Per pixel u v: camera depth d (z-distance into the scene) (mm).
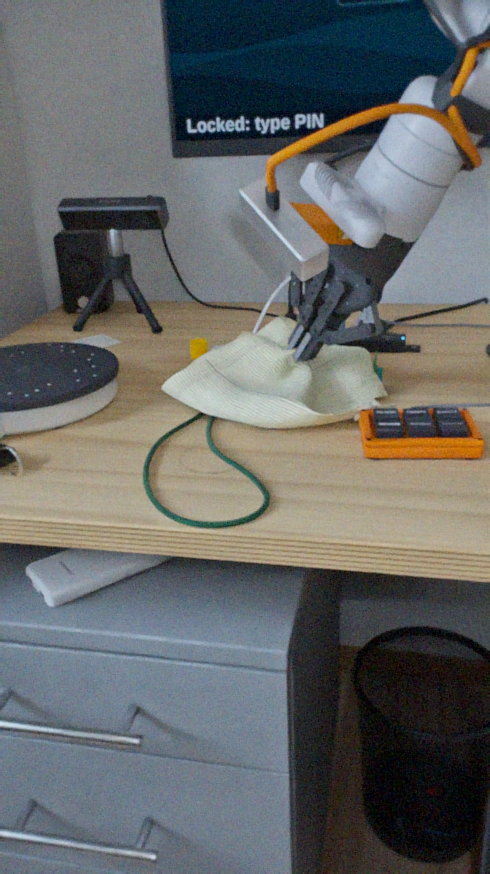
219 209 1128
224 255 1156
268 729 657
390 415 652
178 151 957
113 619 665
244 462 633
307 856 869
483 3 500
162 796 723
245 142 936
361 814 1150
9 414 692
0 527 570
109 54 1068
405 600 1357
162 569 734
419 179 579
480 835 1111
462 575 505
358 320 667
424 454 617
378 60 867
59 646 673
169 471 623
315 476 604
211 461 637
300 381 724
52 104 1114
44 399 692
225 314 1089
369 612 1384
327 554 520
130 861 775
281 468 619
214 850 740
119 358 915
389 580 1346
